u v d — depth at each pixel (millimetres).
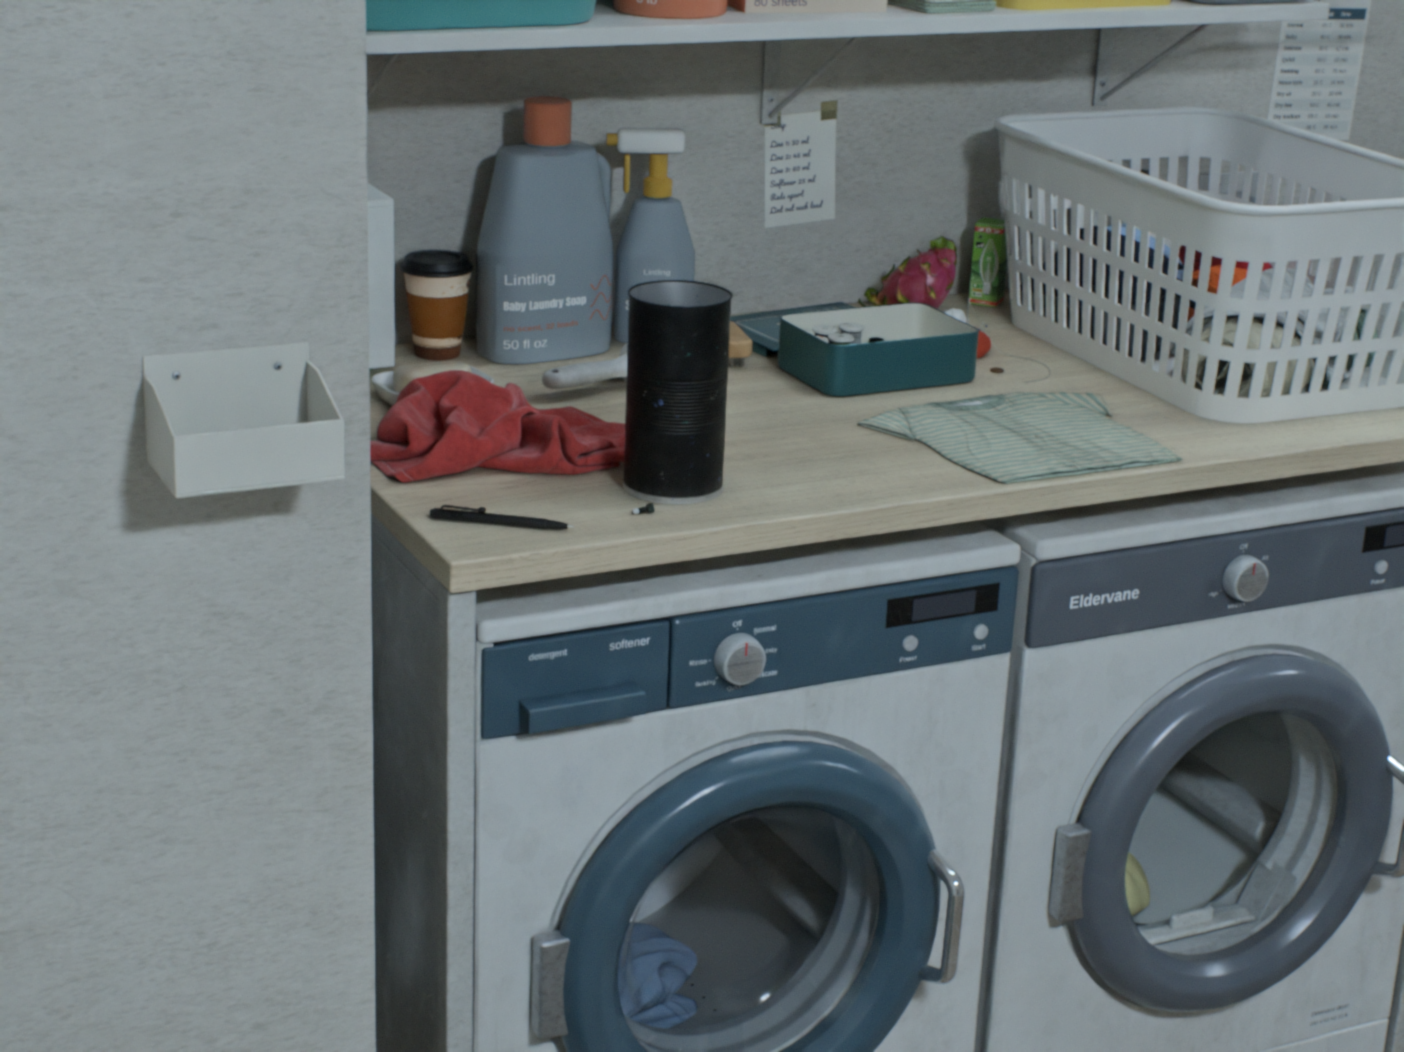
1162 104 3183
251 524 1879
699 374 2271
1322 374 2645
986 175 3096
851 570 2361
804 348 2698
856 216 3030
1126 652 2561
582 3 2477
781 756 2362
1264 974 2762
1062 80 3100
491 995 2340
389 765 2502
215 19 1736
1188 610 2575
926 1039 2618
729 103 2897
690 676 2315
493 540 2199
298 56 1772
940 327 2803
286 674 1936
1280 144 2982
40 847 1890
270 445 1767
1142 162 3200
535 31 2446
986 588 2441
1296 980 2854
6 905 1894
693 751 2351
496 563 2160
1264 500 2604
